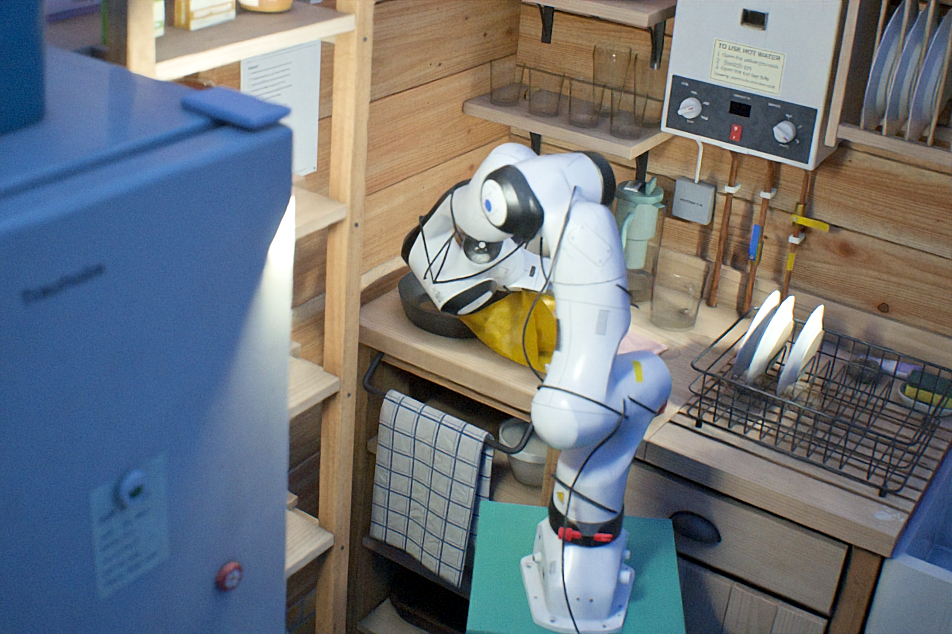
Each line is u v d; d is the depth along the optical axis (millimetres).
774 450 2120
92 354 1046
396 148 2526
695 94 2397
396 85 2466
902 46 2066
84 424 1059
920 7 2243
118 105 1209
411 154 2578
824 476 2038
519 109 2653
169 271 1100
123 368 1082
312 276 2404
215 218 1132
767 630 2084
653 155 2684
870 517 1928
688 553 2148
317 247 2393
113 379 1075
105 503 1106
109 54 1402
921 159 2317
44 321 991
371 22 1737
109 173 1045
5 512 1006
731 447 2126
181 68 1456
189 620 1260
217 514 1252
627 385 1785
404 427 2403
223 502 1256
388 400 2426
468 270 2113
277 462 1317
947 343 2351
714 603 2140
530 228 1786
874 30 2220
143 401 1115
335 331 1896
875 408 2258
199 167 1098
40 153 1071
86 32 1544
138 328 1085
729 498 2084
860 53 2175
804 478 2031
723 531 2090
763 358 2202
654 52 2591
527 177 1792
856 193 2418
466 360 2370
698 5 2346
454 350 2405
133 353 1088
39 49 1122
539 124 2576
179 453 1177
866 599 1970
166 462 1164
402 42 2445
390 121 2483
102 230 1019
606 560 1833
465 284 2126
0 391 970
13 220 945
